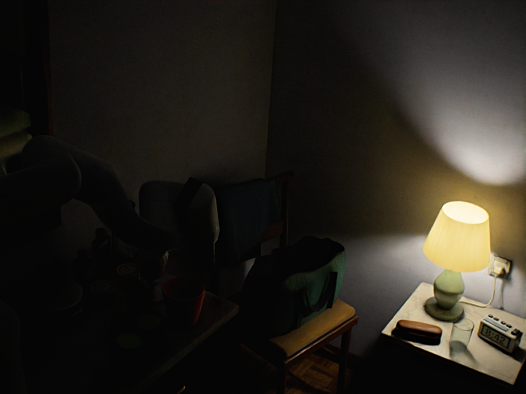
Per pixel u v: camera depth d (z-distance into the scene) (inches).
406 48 89.88
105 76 72.71
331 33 95.20
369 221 102.87
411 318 91.90
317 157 103.96
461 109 88.67
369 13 90.96
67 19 65.49
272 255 97.10
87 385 58.57
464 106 88.29
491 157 88.68
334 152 101.98
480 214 89.20
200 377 70.62
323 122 101.18
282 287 88.75
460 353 85.53
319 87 99.42
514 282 93.02
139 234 47.75
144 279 74.36
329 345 115.63
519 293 93.16
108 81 73.35
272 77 103.28
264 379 111.22
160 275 69.71
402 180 97.33
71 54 67.43
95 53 70.33
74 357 61.77
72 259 76.71
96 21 69.00
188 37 83.09
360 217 103.51
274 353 91.68
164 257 68.73
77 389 57.99
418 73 90.22
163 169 86.83
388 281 104.79
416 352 87.80
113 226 47.40
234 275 111.80
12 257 68.46
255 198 96.58
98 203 46.71
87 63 69.78
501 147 87.42
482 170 90.03
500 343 86.29
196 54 85.55
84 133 72.55
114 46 72.47
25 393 51.05
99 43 70.38
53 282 67.53
